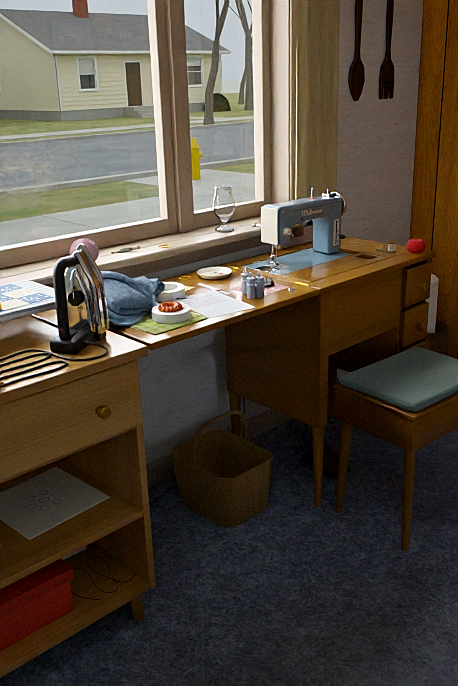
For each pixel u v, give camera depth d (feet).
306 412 7.546
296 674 5.681
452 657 5.800
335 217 8.054
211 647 5.975
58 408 4.987
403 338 8.152
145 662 5.842
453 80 9.790
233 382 8.304
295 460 8.832
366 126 9.600
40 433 4.934
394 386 6.940
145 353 5.360
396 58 9.701
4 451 4.772
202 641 6.042
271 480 8.412
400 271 7.886
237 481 7.328
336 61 8.639
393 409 6.706
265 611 6.359
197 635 6.108
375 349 8.463
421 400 6.637
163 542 7.347
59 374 4.888
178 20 7.447
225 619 6.279
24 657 5.373
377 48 9.380
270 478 7.753
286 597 6.521
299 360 7.421
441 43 9.779
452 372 7.221
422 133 10.333
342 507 7.847
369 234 10.215
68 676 5.728
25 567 5.211
